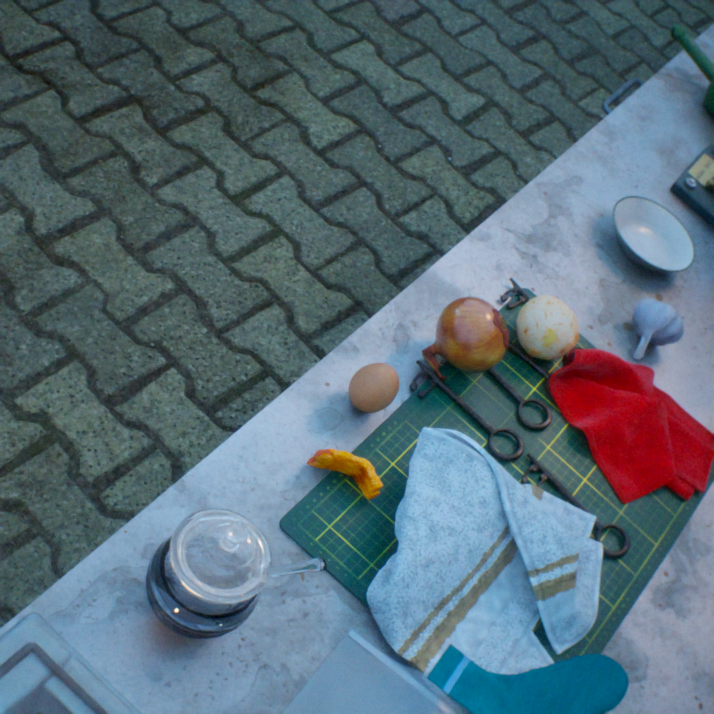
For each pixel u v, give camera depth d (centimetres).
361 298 239.9
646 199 141.1
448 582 100.4
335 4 297.1
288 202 249.6
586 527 111.5
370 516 105.9
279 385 221.7
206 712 91.2
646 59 330.9
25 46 254.5
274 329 228.6
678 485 118.1
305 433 109.4
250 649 95.4
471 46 304.7
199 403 214.2
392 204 258.8
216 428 211.7
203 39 273.1
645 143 153.6
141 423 208.2
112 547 97.1
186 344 220.4
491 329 113.3
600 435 117.6
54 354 210.6
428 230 257.4
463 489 103.7
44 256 222.5
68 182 235.1
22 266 219.7
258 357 224.1
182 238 235.1
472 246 130.6
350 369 115.3
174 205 240.1
